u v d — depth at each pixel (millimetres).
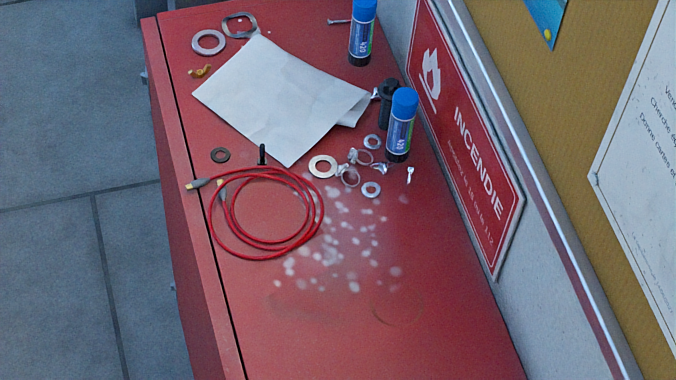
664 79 601
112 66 2305
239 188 1070
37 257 2010
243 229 1045
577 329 832
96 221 2066
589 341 813
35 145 2168
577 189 753
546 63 763
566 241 766
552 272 862
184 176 1083
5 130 2188
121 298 1968
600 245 733
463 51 969
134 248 2034
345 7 1233
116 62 2312
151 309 1957
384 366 965
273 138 1111
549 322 888
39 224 2055
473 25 890
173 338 1925
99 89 2265
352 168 1096
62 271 1995
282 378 953
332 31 1209
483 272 1029
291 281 1013
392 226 1056
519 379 963
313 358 966
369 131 1125
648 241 659
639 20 618
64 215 2070
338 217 1059
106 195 2103
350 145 1113
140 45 2345
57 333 1917
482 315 1001
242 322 985
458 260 1036
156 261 2019
